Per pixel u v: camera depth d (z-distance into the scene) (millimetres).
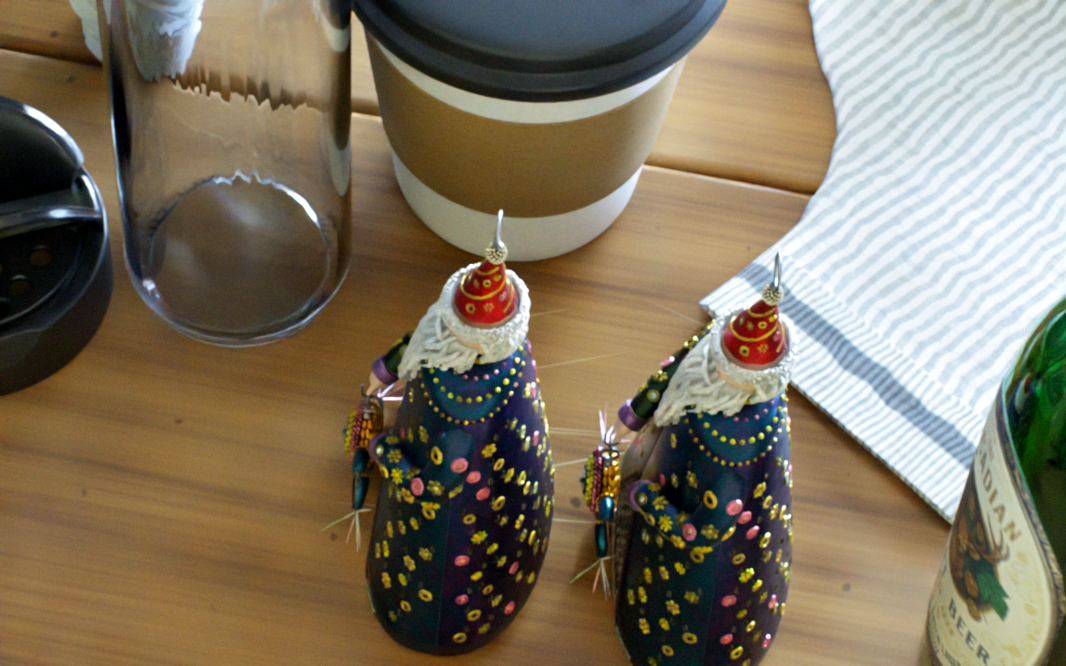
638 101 640
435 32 611
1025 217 709
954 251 702
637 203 710
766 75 734
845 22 737
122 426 670
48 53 728
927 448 673
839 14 738
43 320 660
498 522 616
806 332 688
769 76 734
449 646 638
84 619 643
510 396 595
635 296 696
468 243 692
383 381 623
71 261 667
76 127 714
